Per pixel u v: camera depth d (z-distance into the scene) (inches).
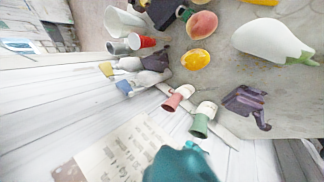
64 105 11.00
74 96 12.17
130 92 10.78
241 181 11.41
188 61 11.94
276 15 7.51
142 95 16.27
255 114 9.26
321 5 6.25
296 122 9.95
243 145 15.66
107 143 9.67
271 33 6.49
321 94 8.04
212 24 8.67
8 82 10.81
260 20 6.65
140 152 10.05
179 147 11.81
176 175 3.43
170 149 4.79
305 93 8.58
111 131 10.67
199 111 13.52
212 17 8.38
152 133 11.96
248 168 12.96
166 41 14.93
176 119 14.96
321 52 7.09
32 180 6.73
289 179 13.84
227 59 11.03
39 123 9.10
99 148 9.17
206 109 13.22
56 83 12.64
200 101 16.61
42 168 7.25
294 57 6.86
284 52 6.94
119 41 78.74
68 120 10.07
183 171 3.61
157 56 13.51
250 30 6.90
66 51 150.09
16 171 6.77
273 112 10.78
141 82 13.11
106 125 10.94
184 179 3.32
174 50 14.83
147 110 14.37
